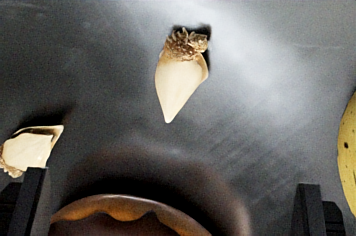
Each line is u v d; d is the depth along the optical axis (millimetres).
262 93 377
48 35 369
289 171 402
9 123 403
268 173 404
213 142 396
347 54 359
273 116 384
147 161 408
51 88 387
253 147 396
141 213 398
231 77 373
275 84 373
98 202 402
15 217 249
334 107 377
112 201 401
